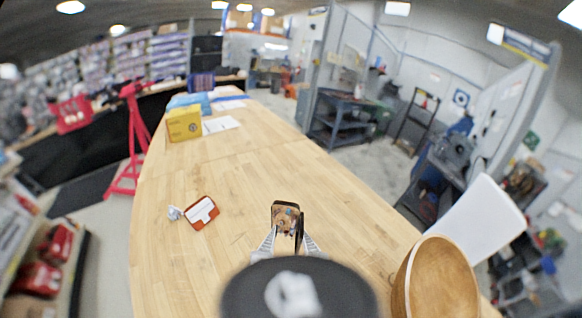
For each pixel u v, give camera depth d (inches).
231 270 10.10
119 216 24.30
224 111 39.29
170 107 26.04
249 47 117.37
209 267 9.56
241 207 16.11
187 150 21.87
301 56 223.49
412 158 116.27
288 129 35.39
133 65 54.85
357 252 13.94
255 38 183.75
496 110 24.74
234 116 37.02
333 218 17.44
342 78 86.26
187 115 21.88
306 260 2.28
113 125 31.91
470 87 60.79
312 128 97.06
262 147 27.06
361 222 17.47
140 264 6.00
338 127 81.12
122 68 46.29
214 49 61.29
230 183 18.60
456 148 42.97
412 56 96.05
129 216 27.27
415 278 10.26
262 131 32.25
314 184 21.80
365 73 97.30
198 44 52.04
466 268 7.48
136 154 51.17
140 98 39.90
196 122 23.97
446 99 86.22
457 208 21.22
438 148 48.63
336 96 74.72
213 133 28.09
